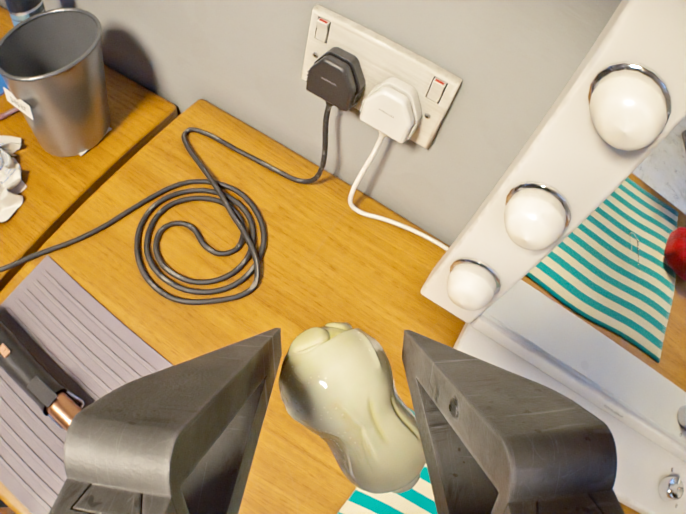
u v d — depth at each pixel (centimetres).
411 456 12.2
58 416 35.7
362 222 54.6
